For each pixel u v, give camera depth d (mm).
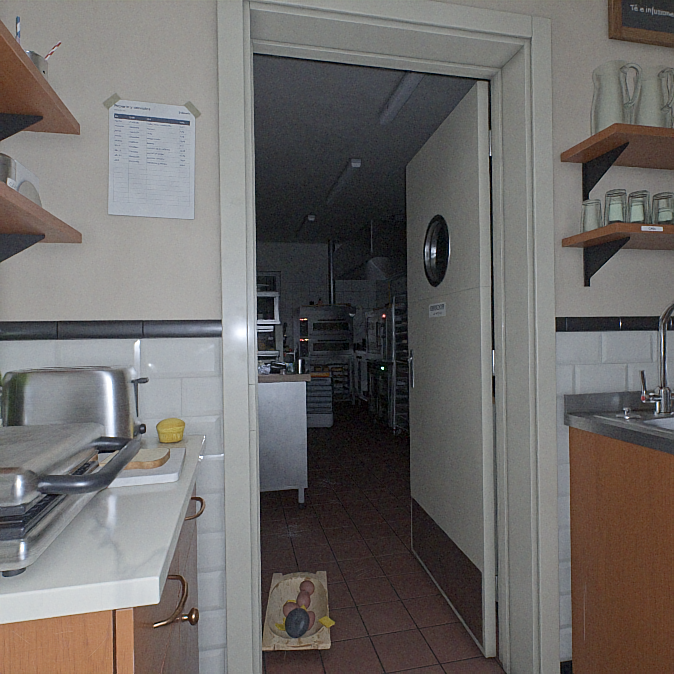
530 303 1437
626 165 1501
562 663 1456
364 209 5899
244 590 1237
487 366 1631
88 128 1171
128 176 1189
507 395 1555
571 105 1471
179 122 1216
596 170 1429
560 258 1461
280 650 1699
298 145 3876
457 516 1852
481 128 1629
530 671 1453
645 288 1530
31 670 475
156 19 1206
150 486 799
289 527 2781
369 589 2093
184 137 1219
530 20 1423
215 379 1238
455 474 1866
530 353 1437
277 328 4145
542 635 1428
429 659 1639
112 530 619
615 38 1498
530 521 1442
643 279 1528
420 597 2024
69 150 1162
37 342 1148
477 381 1661
